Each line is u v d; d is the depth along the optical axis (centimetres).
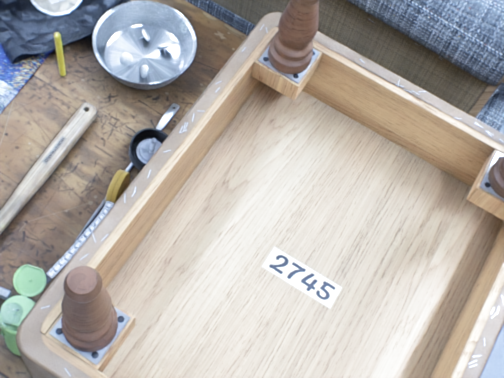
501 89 121.7
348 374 80.6
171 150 80.4
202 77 111.9
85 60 110.7
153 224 85.5
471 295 85.2
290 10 80.1
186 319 81.1
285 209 88.7
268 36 89.2
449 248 89.0
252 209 88.2
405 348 82.7
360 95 91.4
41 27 112.0
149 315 80.8
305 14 79.4
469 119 87.1
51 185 100.9
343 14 113.5
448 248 89.0
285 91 88.5
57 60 110.1
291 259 85.8
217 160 90.6
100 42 109.8
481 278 85.2
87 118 104.2
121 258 80.6
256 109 94.6
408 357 82.3
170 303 81.7
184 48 112.8
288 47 84.1
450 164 92.2
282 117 94.5
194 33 110.4
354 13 112.2
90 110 104.7
